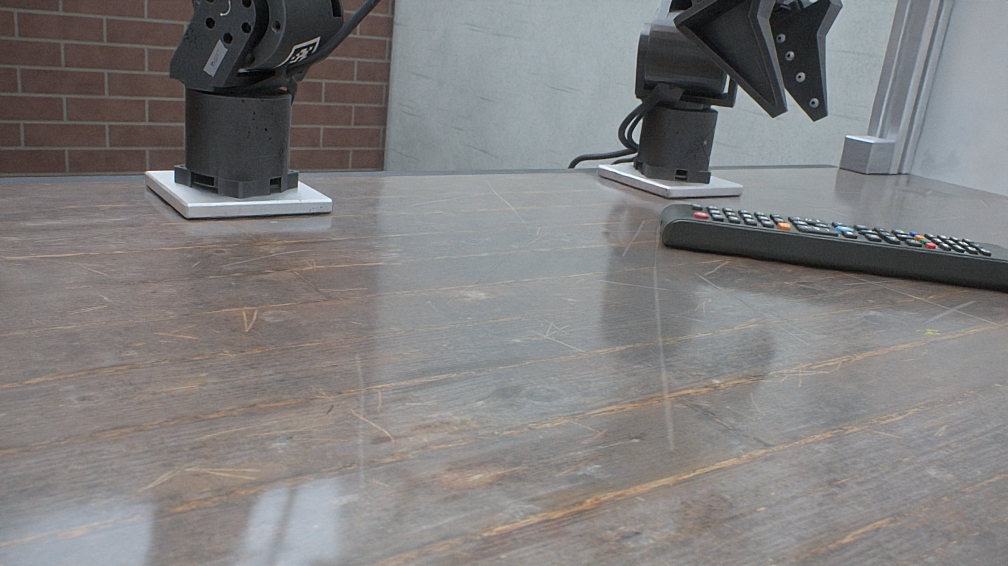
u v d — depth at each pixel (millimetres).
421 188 653
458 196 641
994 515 283
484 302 425
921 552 257
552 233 568
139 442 268
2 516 226
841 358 406
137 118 2697
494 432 299
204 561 218
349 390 318
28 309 356
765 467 297
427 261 479
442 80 2838
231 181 525
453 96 2793
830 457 309
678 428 318
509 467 278
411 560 227
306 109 2984
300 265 448
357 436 286
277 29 490
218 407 295
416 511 249
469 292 437
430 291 432
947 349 434
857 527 267
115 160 2699
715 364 381
